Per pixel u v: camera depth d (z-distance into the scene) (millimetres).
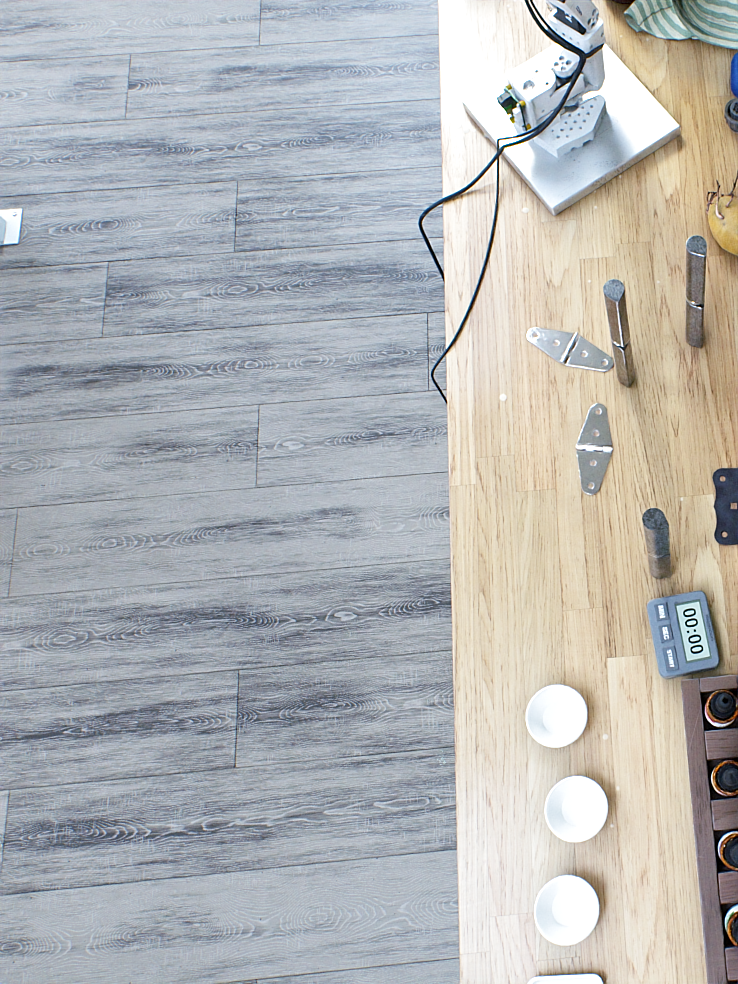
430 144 2136
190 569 1852
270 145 2127
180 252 2047
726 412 992
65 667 1795
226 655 1807
